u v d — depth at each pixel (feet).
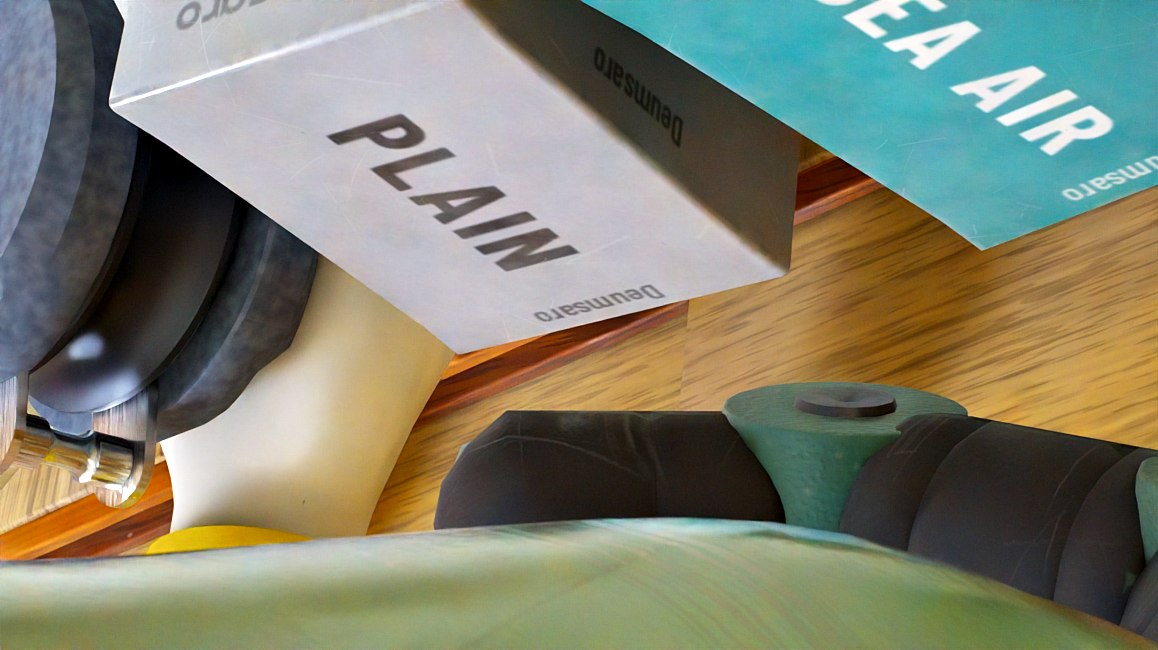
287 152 1.267
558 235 1.307
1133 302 1.438
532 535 0.274
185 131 1.261
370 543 0.268
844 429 0.489
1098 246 1.471
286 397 1.453
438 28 1.174
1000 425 0.485
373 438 1.468
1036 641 0.285
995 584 0.294
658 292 1.343
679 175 1.263
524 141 1.241
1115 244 1.463
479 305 1.370
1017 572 0.462
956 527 0.470
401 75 1.206
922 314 1.550
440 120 1.233
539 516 0.488
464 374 1.883
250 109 1.240
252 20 1.218
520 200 1.283
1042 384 1.463
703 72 1.182
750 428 0.493
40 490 2.174
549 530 0.276
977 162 1.221
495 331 1.390
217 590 0.251
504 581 0.261
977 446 0.478
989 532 0.467
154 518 2.108
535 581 0.262
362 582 0.256
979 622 0.282
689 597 0.266
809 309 1.621
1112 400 1.423
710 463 0.492
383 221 1.311
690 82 1.283
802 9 1.138
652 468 0.492
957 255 1.547
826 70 1.173
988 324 1.509
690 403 1.668
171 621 0.243
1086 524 0.458
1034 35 1.138
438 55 1.190
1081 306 1.464
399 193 1.288
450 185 1.278
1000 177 1.229
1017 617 0.288
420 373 1.475
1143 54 1.142
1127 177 1.220
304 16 1.200
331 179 1.283
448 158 1.259
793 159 1.341
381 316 1.453
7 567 0.251
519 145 1.244
